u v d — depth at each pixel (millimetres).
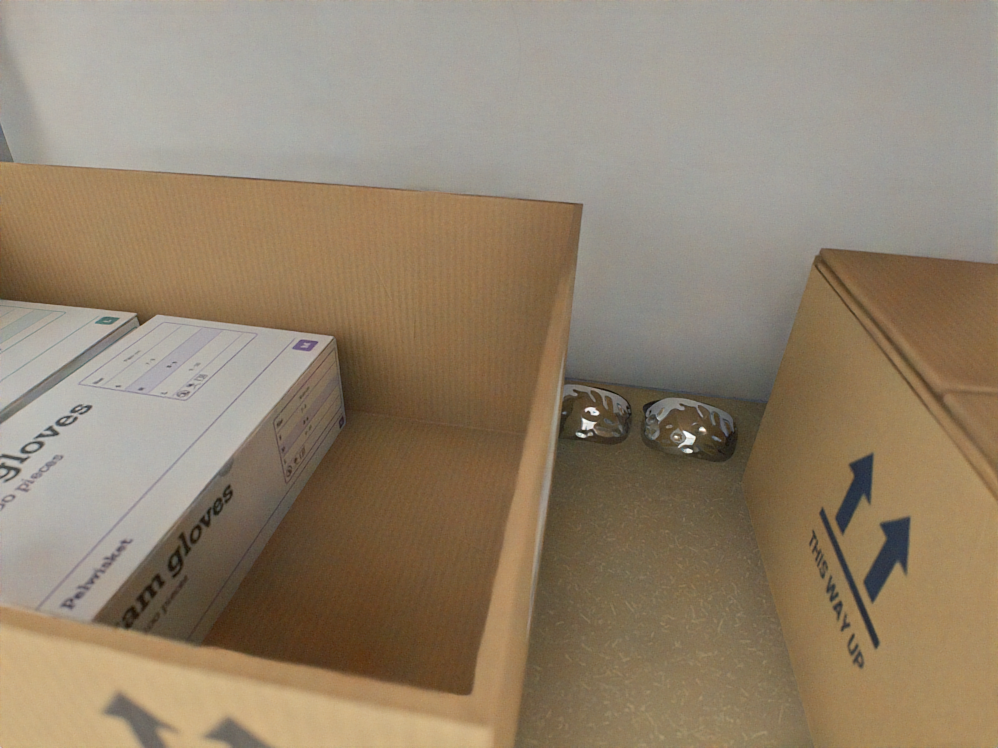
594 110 381
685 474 379
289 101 409
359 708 92
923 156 363
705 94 366
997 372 194
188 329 365
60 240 375
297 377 325
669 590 304
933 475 184
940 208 376
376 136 412
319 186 328
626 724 247
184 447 273
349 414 408
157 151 444
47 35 410
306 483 350
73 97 431
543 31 362
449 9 364
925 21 326
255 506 295
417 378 386
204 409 298
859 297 246
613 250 428
